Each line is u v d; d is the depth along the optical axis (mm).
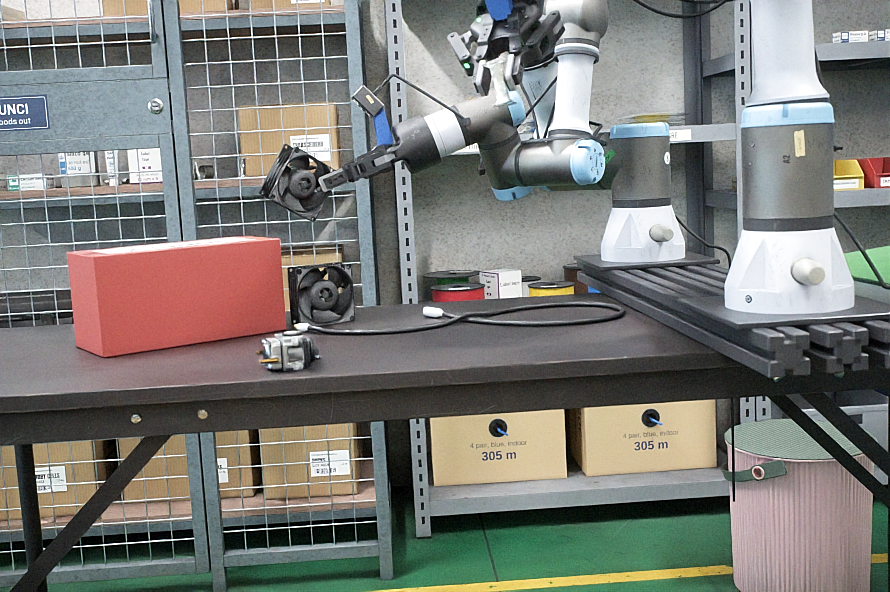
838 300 1028
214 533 2395
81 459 2629
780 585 2173
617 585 2336
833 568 2140
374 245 2996
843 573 2150
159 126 2270
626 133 1552
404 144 1449
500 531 2708
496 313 1414
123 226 2983
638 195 1557
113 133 2267
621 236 1569
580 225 3056
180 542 2752
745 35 2564
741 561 2250
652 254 1547
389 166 1421
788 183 1025
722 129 2594
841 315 1001
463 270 3001
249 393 1072
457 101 2990
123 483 1157
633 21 2989
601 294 1564
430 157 1463
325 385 1075
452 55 2973
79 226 2976
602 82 3006
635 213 1560
